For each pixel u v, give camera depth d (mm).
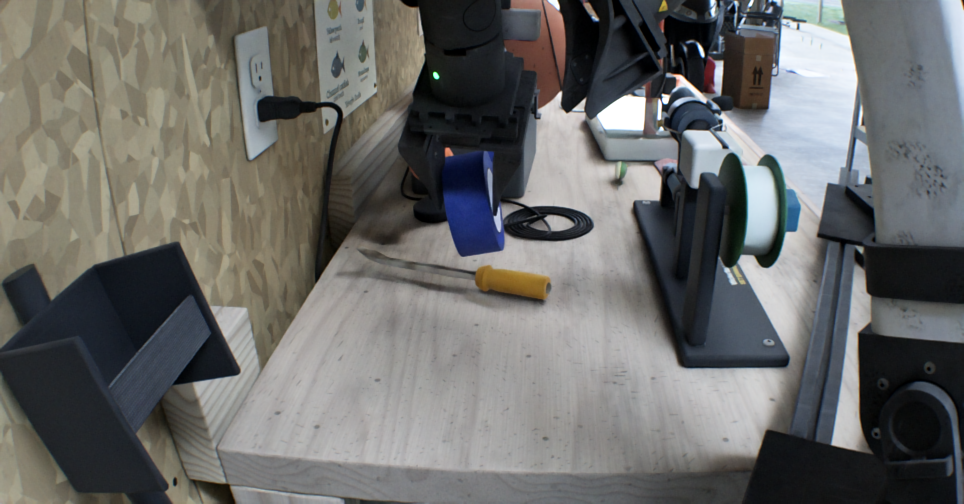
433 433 462
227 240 545
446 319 605
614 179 951
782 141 4474
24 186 290
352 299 641
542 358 545
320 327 594
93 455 253
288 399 497
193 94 474
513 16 548
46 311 278
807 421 409
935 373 217
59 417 246
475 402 494
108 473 257
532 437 456
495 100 501
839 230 683
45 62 297
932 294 212
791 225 486
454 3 422
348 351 558
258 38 576
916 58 203
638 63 597
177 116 452
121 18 367
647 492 426
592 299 634
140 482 257
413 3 481
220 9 505
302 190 730
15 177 282
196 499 474
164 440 434
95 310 314
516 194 882
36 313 275
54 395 241
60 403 242
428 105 503
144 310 327
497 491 435
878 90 220
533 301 633
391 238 773
